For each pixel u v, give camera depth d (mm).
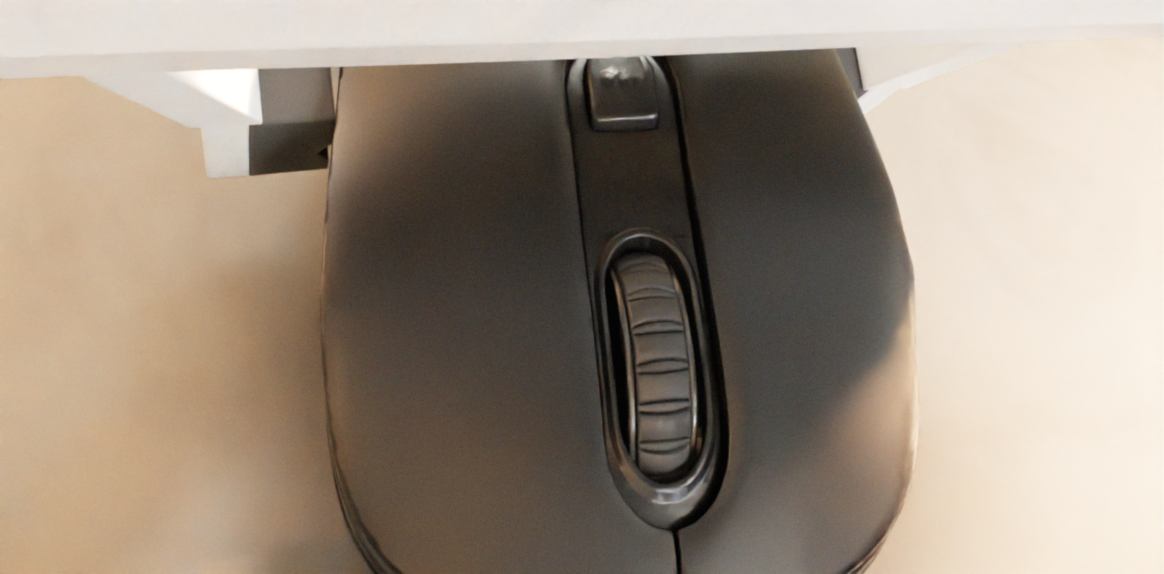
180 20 63
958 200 154
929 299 141
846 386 98
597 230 98
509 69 101
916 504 121
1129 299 146
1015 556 119
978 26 90
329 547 108
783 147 104
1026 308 143
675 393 92
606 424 92
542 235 95
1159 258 152
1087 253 151
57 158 135
